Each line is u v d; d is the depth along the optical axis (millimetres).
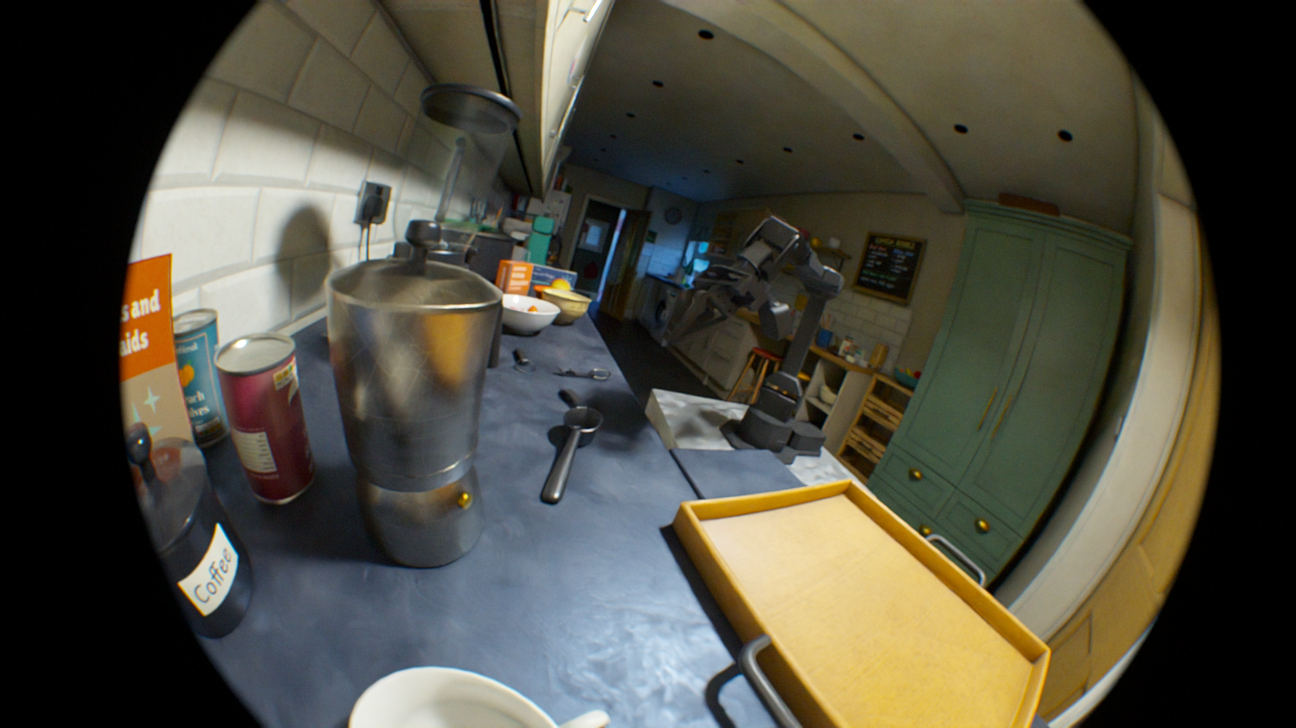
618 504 287
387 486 129
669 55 1480
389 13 181
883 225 2405
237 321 161
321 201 293
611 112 2581
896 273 2271
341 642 70
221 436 97
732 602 190
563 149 3964
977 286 1256
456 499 167
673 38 1288
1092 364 633
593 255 6636
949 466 1287
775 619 189
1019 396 999
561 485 273
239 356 90
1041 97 428
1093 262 599
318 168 251
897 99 1135
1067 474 879
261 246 182
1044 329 893
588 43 892
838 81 1091
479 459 276
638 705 116
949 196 1590
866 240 2554
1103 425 556
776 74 1399
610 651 148
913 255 2124
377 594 114
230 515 65
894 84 1030
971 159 1220
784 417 762
